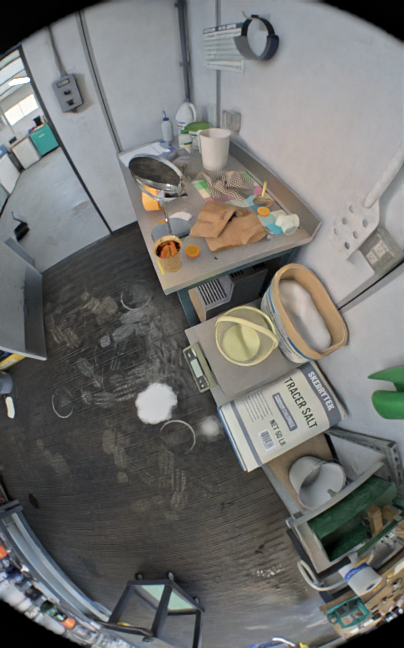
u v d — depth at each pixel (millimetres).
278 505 1093
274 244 683
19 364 1412
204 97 727
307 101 329
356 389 793
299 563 521
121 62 391
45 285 1646
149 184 509
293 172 614
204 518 1077
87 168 1042
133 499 1117
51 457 1179
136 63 438
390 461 522
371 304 569
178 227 692
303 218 681
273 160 668
